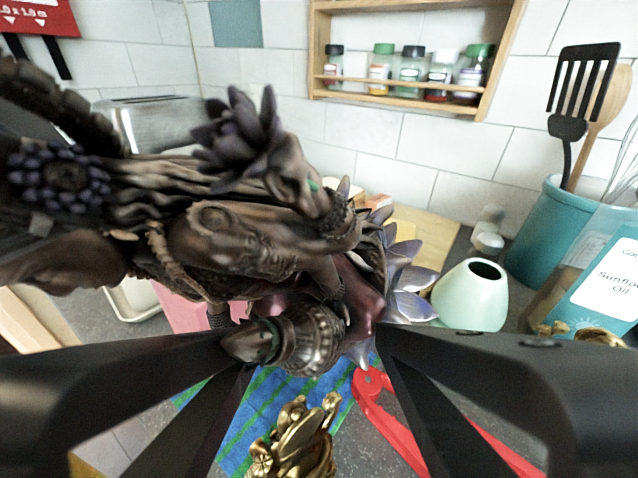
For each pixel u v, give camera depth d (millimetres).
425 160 568
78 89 647
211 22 731
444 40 459
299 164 50
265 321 73
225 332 77
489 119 473
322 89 592
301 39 606
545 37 390
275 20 621
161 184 61
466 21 432
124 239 57
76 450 940
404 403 77
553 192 363
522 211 507
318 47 544
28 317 712
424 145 556
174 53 784
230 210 65
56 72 605
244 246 64
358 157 658
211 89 853
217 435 68
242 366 84
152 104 608
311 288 115
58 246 50
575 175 395
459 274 301
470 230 559
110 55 670
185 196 66
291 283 105
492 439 230
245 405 259
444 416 67
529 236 405
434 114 519
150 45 730
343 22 539
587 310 265
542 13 382
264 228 70
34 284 53
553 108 419
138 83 738
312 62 547
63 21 557
